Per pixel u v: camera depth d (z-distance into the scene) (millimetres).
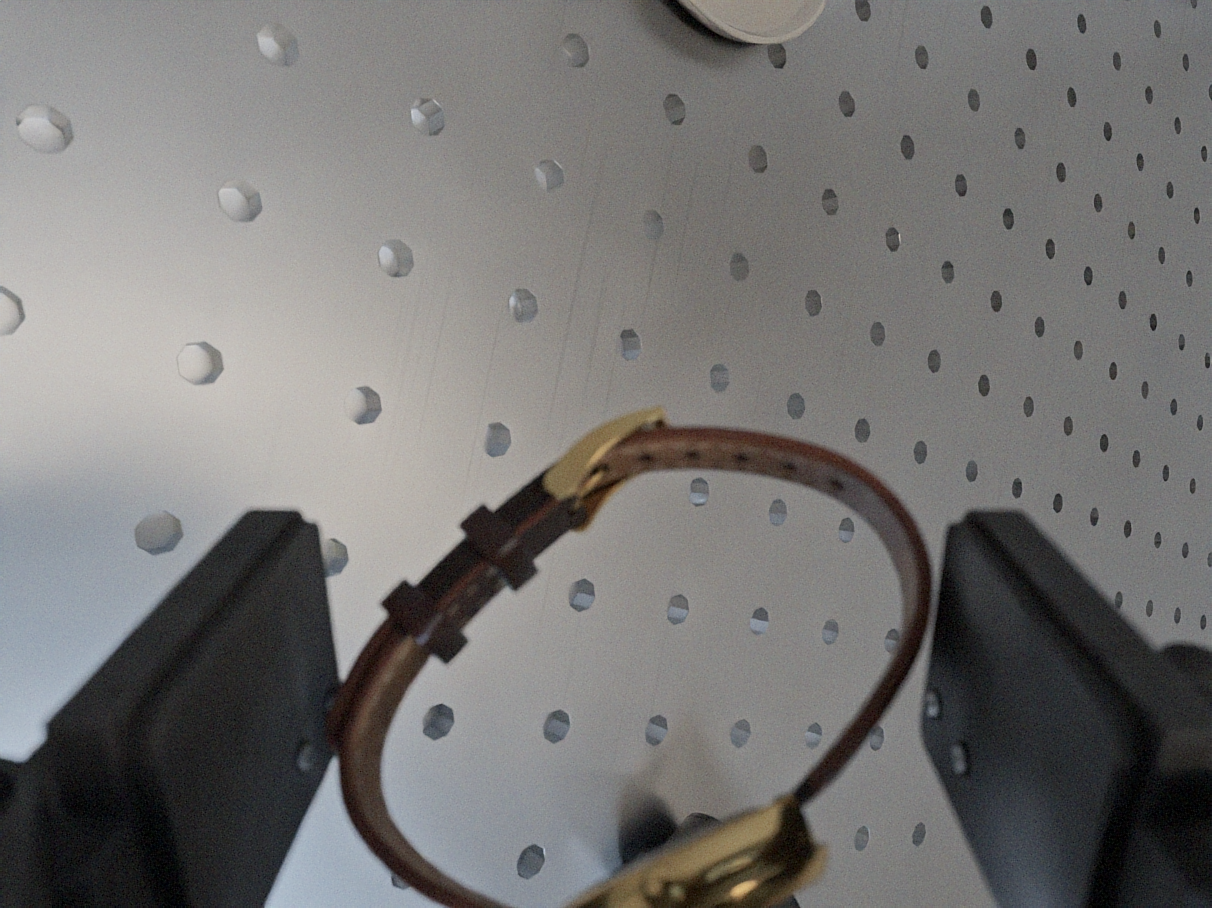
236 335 267
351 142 287
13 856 55
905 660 95
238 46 266
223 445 266
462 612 111
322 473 284
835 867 442
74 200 242
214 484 265
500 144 319
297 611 94
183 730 70
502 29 319
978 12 499
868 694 455
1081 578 82
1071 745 71
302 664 95
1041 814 76
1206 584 712
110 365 248
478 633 319
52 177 238
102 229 246
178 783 69
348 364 288
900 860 475
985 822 88
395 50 295
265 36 280
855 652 448
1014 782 81
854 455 443
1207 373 703
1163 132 645
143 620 76
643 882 81
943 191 483
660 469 120
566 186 337
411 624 104
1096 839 67
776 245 406
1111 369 614
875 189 448
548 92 331
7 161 232
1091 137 580
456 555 109
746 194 394
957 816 95
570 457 111
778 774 416
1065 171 562
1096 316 591
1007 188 521
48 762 72
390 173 295
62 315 241
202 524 263
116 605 250
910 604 103
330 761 104
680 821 380
